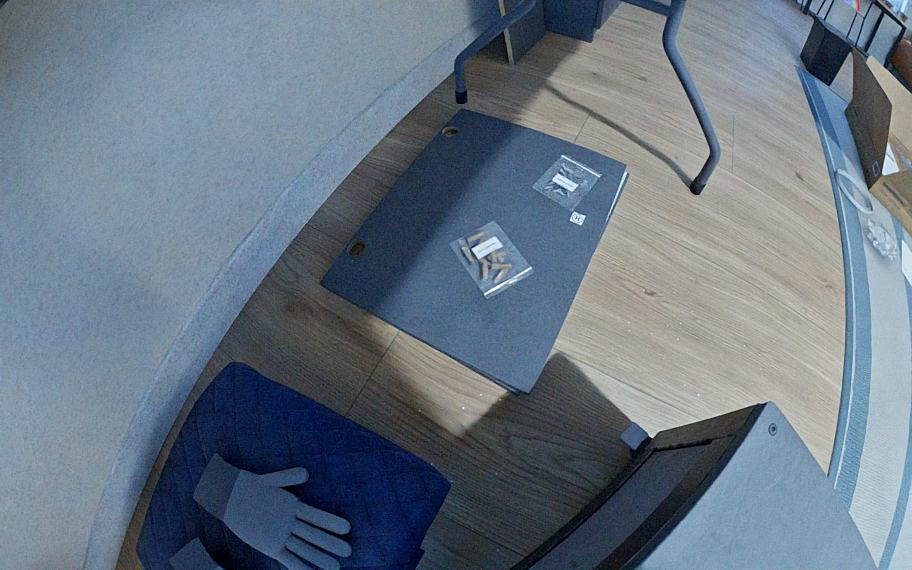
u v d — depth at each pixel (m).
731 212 0.676
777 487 0.199
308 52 0.505
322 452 0.449
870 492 0.363
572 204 0.639
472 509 0.473
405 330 0.562
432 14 0.723
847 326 0.535
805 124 0.847
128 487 0.426
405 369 0.570
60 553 0.230
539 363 0.530
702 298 0.594
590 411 0.526
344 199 0.727
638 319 0.585
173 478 0.402
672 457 0.335
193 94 0.362
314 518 0.375
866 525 0.331
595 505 0.386
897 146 0.766
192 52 0.323
